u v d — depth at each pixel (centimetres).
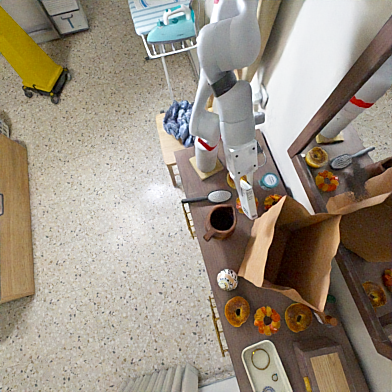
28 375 153.1
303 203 85.4
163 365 151.5
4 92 225.0
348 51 48.8
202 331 156.4
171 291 164.8
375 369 69.8
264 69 86.8
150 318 160.1
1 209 153.5
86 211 185.3
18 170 186.0
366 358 72.8
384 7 39.5
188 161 100.1
